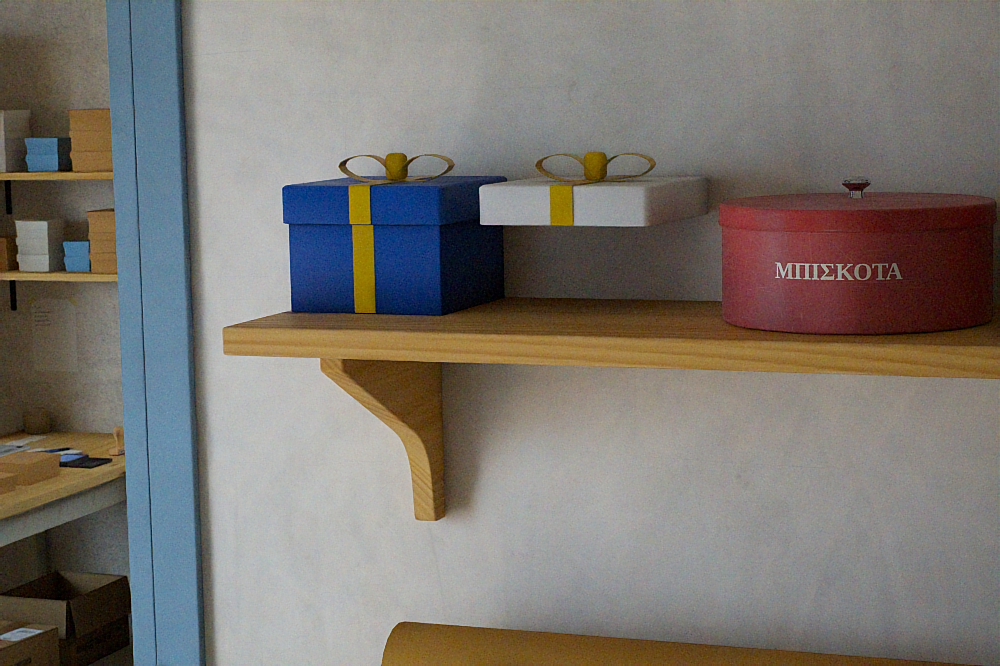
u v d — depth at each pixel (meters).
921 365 1.467
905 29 1.683
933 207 1.514
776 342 1.501
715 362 1.517
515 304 1.762
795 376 1.747
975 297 1.548
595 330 1.580
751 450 1.767
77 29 6.210
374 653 1.911
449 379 1.854
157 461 1.951
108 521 6.373
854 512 1.744
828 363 1.489
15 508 5.335
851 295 1.516
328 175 1.870
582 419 1.816
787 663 1.673
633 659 1.709
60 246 6.221
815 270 1.521
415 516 1.854
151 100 1.908
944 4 1.670
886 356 1.474
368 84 1.847
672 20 1.747
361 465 1.893
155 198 1.919
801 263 1.526
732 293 1.584
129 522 1.969
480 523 1.860
